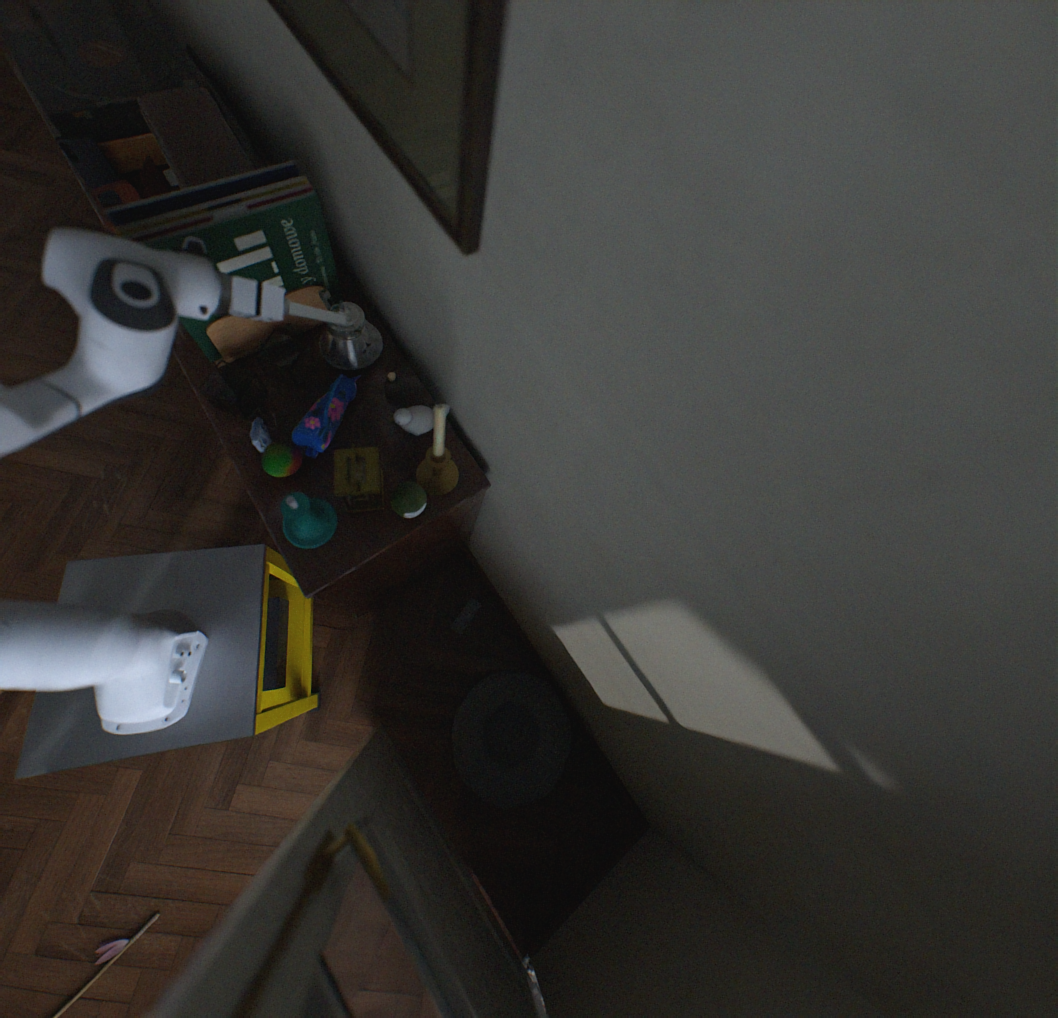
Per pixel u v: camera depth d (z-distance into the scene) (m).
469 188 0.536
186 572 1.031
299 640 1.426
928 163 0.232
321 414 0.940
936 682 0.374
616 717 1.237
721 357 0.392
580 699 1.492
